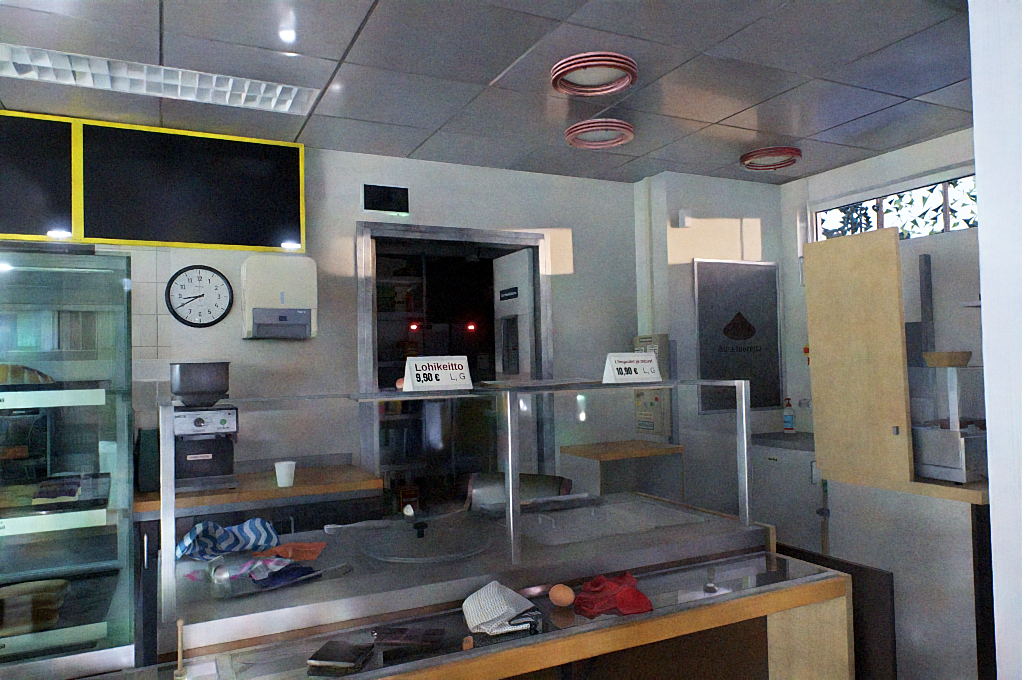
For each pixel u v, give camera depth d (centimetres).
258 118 323.7
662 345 427.1
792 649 184.6
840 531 286.7
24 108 304.8
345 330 373.0
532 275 430.1
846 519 284.1
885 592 170.4
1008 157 17.2
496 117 329.8
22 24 231.7
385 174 385.7
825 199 446.2
